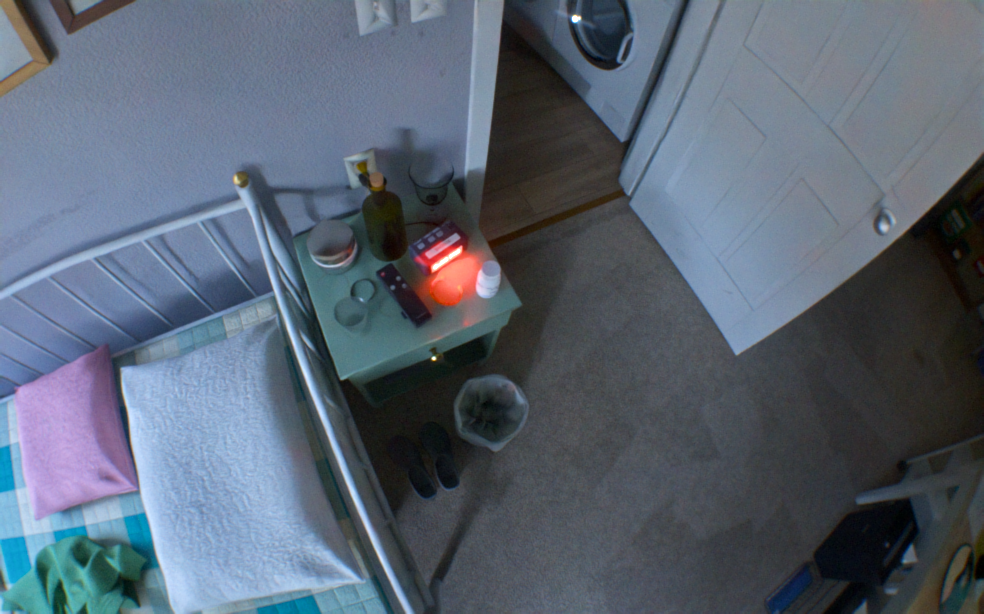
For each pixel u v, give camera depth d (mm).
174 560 715
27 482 779
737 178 1268
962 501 519
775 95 992
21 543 755
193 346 1097
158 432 851
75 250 833
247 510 795
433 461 1373
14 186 623
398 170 1123
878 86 662
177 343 1101
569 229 1854
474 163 1200
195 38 618
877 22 584
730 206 1339
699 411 1446
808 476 1252
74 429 855
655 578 1151
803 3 763
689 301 1673
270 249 911
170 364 953
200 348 990
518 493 1348
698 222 1527
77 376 930
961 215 1499
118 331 1145
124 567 730
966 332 1432
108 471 830
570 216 1882
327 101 855
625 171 1902
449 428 1468
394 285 1051
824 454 1284
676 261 1731
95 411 893
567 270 1758
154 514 763
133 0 492
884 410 1324
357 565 781
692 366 1536
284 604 779
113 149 700
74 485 791
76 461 816
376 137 997
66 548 708
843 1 648
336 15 702
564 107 2231
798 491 1229
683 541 1208
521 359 1584
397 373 1390
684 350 1571
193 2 565
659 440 1406
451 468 1386
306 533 771
